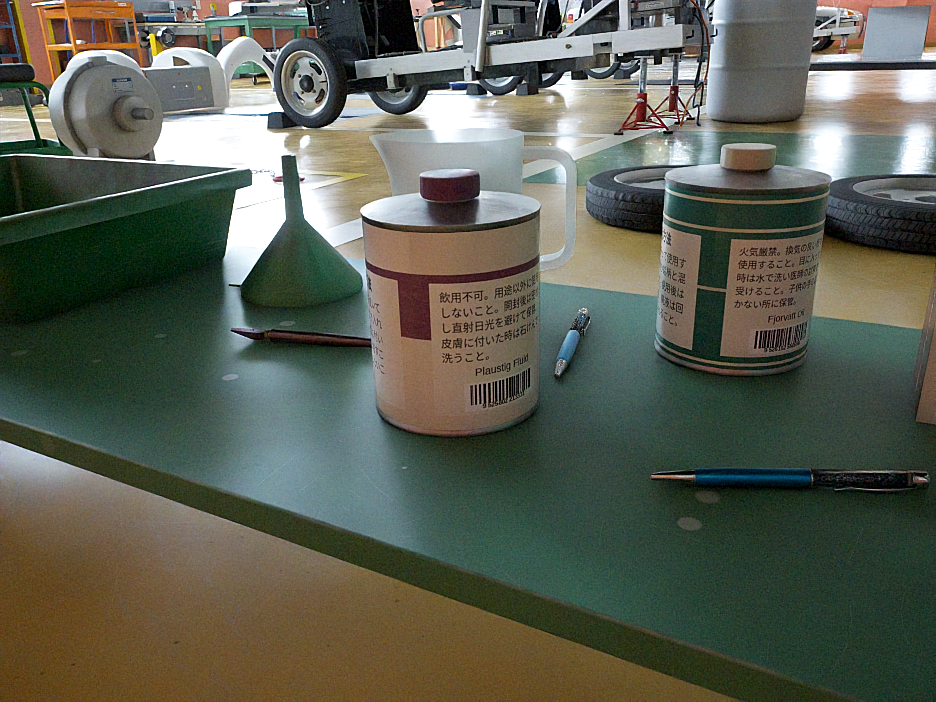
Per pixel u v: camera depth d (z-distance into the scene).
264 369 0.587
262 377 0.573
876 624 0.315
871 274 1.421
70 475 0.833
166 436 0.490
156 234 0.800
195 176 0.912
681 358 0.566
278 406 0.525
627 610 0.327
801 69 3.783
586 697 0.530
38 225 0.664
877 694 0.282
